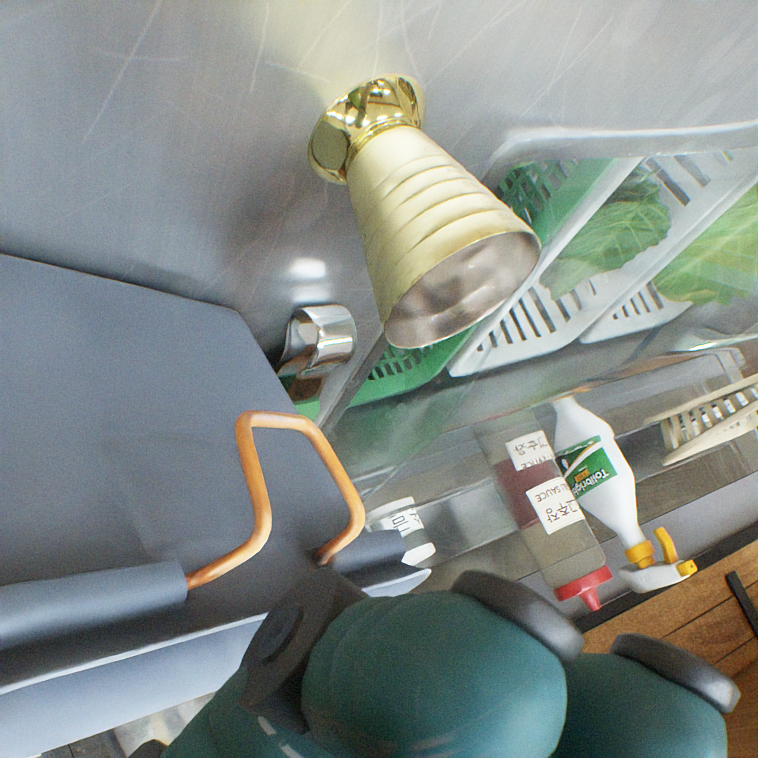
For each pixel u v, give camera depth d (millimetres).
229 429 241
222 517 206
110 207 211
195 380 241
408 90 211
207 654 318
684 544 1108
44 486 167
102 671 271
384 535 251
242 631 327
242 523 211
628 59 247
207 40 171
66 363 199
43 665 131
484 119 245
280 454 255
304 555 224
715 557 1073
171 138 196
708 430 908
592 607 802
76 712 262
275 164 225
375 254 210
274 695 53
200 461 216
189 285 266
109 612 150
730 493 1187
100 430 194
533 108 250
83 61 162
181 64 174
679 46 255
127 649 143
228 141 207
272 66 187
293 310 316
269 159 221
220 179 220
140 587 156
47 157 183
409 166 203
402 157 205
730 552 1088
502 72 226
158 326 240
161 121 189
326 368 332
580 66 239
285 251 272
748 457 1236
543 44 222
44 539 158
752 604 1062
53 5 149
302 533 233
